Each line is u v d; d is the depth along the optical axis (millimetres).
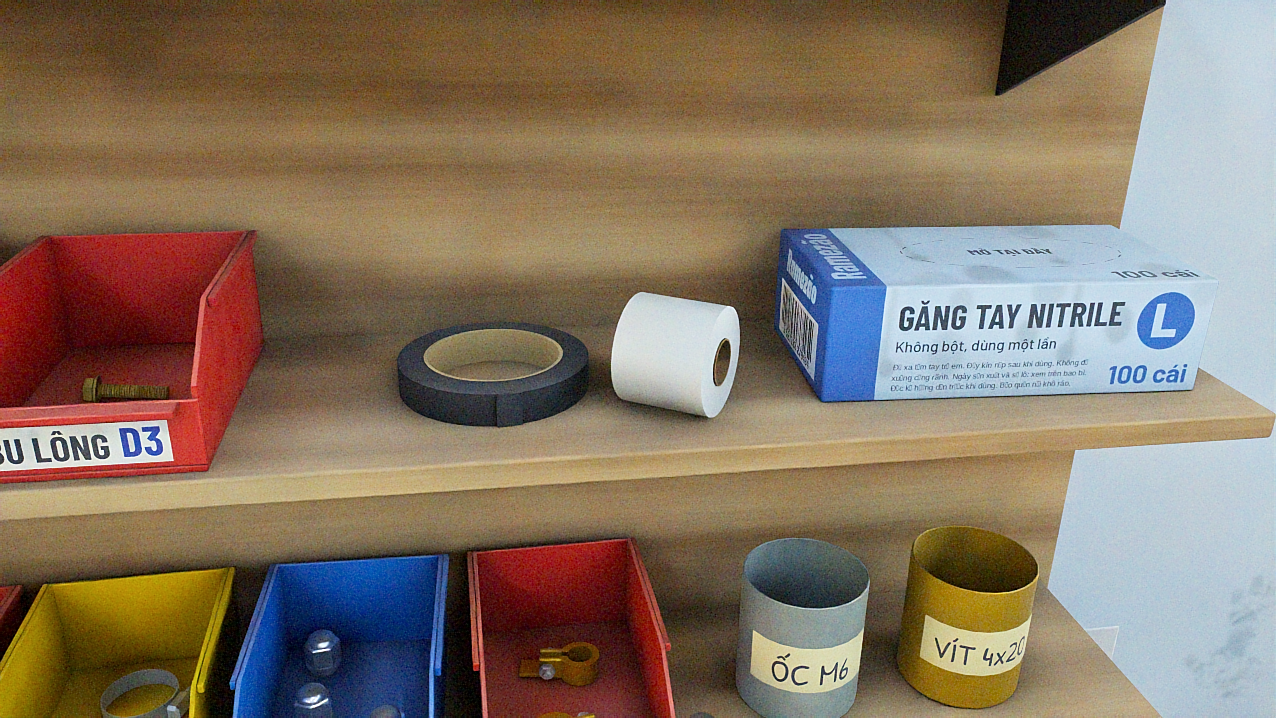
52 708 688
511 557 754
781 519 797
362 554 749
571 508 763
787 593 751
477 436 553
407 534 749
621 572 776
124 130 615
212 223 643
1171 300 598
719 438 555
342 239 660
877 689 732
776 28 654
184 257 635
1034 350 600
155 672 714
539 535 767
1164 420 586
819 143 687
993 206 725
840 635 671
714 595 814
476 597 697
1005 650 697
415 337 682
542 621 780
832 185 700
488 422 562
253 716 643
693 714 665
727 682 736
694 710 709
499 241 677
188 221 641
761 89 667
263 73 615
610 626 785
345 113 631
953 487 812
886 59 673
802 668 676
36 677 665
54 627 700
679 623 797
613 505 768
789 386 620
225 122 622
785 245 668
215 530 723
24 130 606
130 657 734
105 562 719
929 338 590
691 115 666
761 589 741
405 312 685
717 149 678
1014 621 691
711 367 557
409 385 575
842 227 713
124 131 615
